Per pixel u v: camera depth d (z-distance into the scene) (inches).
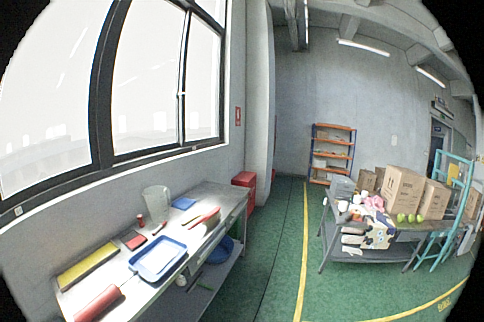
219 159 69.09
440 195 24.31
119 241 24.78
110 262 19.13
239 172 95.08
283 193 126.97
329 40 106.62
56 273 10.38
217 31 53.34
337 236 43.74
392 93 95.17
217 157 67.14
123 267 19.06
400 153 109.01
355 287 38.71
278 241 71.96
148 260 21.52
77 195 18.22
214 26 50.05
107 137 25.24
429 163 183.50
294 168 165.44
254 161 98.10
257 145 94.51
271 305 39.64
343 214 45.58
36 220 9.35
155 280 17.28
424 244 40.16
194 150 55.86
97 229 22.16
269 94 84.26
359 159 133.92
